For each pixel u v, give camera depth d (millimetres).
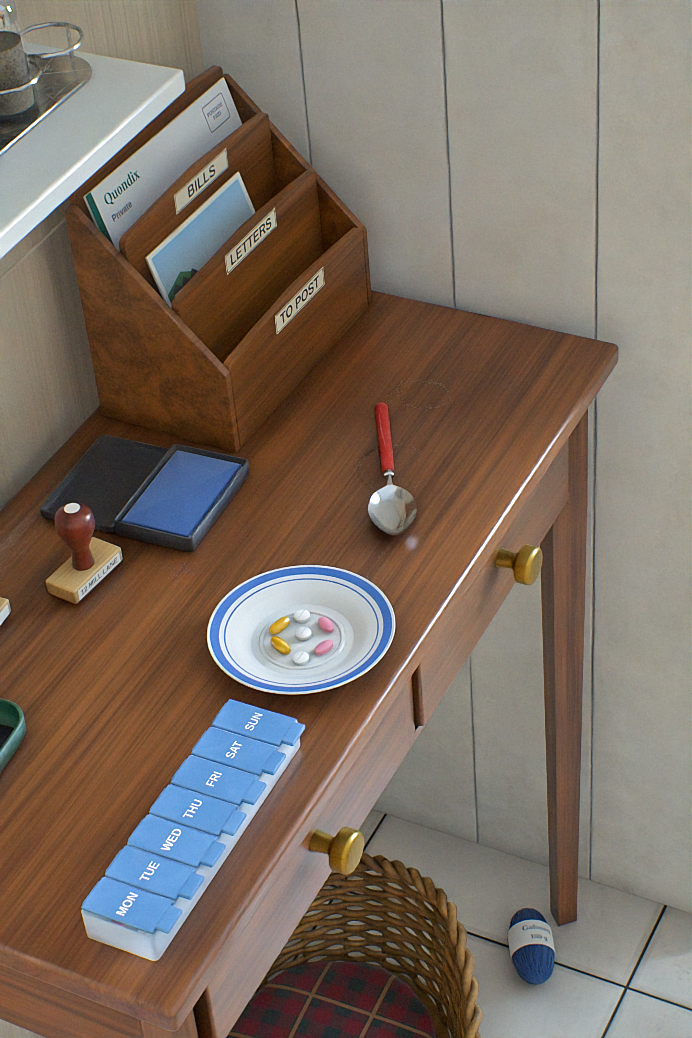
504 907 2341
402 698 1613
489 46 1734
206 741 1449
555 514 1861
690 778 2177
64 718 1519
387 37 1776
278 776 1453
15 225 1330
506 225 1842
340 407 1792
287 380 1801
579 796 2183
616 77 1696
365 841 2433
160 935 1332
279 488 1711
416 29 1758
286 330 1774
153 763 1477
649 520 1980
